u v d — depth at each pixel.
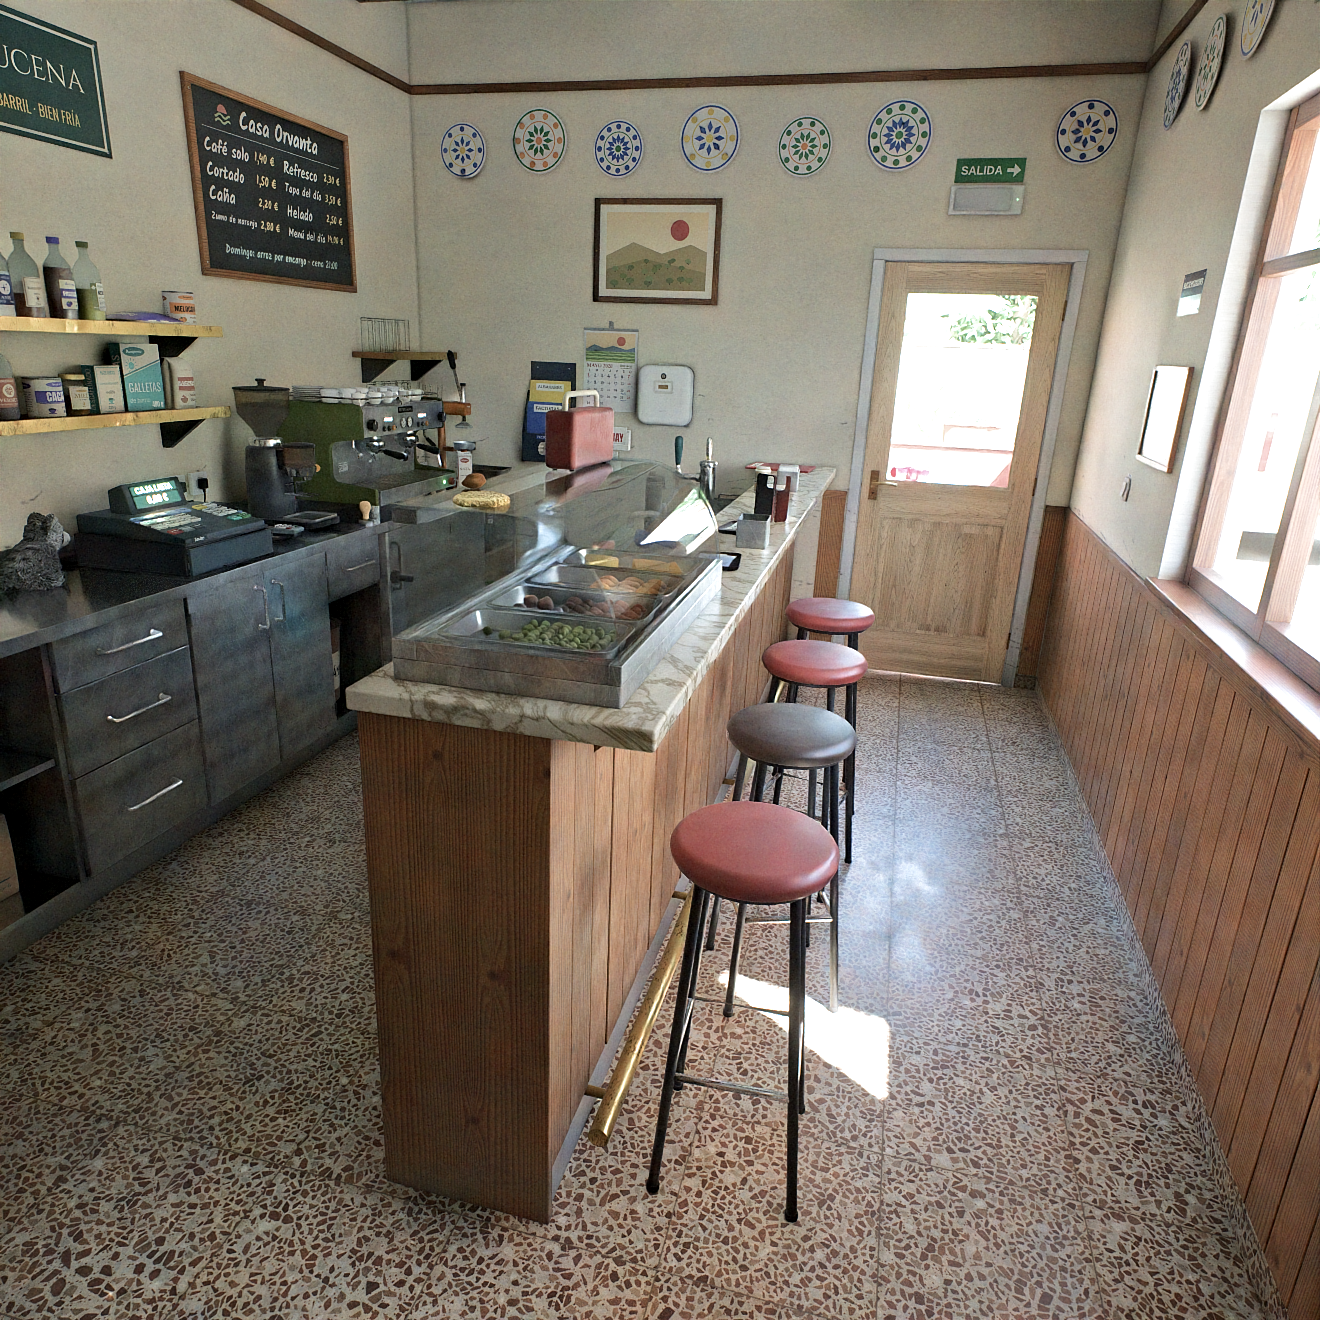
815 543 5.004
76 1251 1.757
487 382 5.214
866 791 3.710
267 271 3.948
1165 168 3.531
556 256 4.913
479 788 1.577
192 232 3.539
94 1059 2.212
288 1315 1.656
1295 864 1.804
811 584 5.076
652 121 4.602
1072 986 2.603
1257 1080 1.858
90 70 3.042
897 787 3.756
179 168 3.445
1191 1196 1.965
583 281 4.915
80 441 3.166
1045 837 3.409
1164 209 3.467
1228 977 2.050
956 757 4.060
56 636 2.430
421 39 4.771
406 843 1.652
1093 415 4.296
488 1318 1.663
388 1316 1.660
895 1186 1.956
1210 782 2.289
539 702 1.537
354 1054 2.254
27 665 2.474
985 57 4.175
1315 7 2.266
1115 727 3.224
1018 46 4.132
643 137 4.634
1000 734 4.329
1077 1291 1.755
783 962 2.653
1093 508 4.047
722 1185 1.941
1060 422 4.526
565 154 4.752
